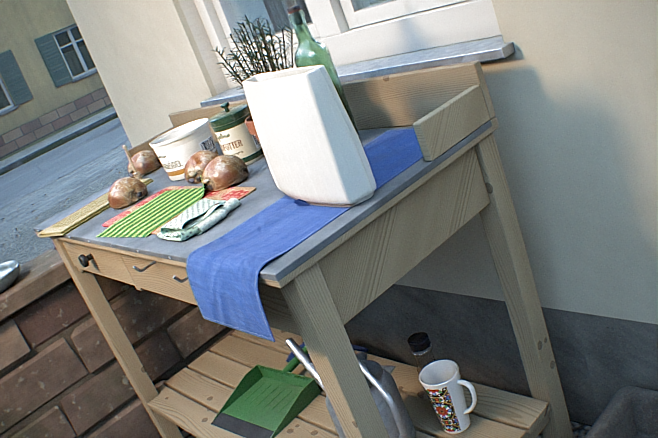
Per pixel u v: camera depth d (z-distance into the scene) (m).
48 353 1.985
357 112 1.486
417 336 1.571
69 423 2.029
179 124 2.106
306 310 0.993
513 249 1.311
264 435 1.692
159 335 2.225
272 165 1.218
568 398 1.625
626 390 1.397
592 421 1.601
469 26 1.390
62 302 2.010
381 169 1.192
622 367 1.448
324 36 1.721
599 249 1.343
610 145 1.210
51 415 1.995
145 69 2.348
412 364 2.056
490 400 1.511
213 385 2.020
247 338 2.224
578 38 1.151
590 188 1.288
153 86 2.367
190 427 1.851
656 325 1.327
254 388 1.917
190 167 1.595
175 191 1.601
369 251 1.080
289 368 1.860
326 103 1.015
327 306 1.016
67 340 2.031
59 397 2.018
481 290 1.665
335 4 1.657
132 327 2.153
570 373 1.578
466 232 1.602
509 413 1.447
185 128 1.807
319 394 1.805
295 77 1.016
